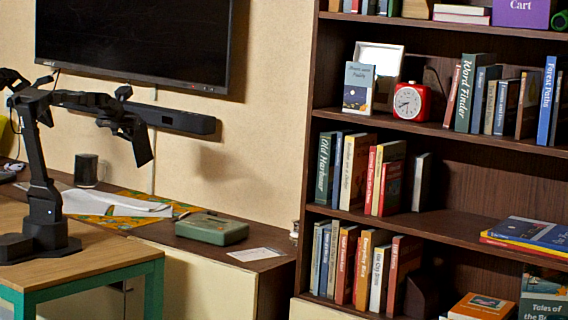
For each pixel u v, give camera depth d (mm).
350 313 2566
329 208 2577
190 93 3217
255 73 3038
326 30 2558
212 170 3199
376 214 2523
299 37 2918
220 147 3165
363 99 2517
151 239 2820
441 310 2609
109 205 3168
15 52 3748
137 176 3419
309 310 2624
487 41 2542
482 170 2596
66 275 2359
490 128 2312
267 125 3034
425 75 2476
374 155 2504
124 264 2501
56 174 3599
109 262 2484
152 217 3065
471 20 2285
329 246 2622
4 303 3251
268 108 3024
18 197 3215
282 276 2671
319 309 2603
